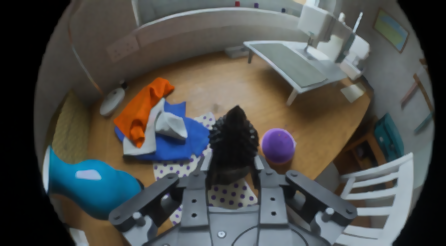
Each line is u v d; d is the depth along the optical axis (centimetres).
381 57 46.9
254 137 8.8
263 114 30.6
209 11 33.0
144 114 23.9
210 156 10.6
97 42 17.9
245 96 33.8
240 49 51.2
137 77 39.1
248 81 37.7
